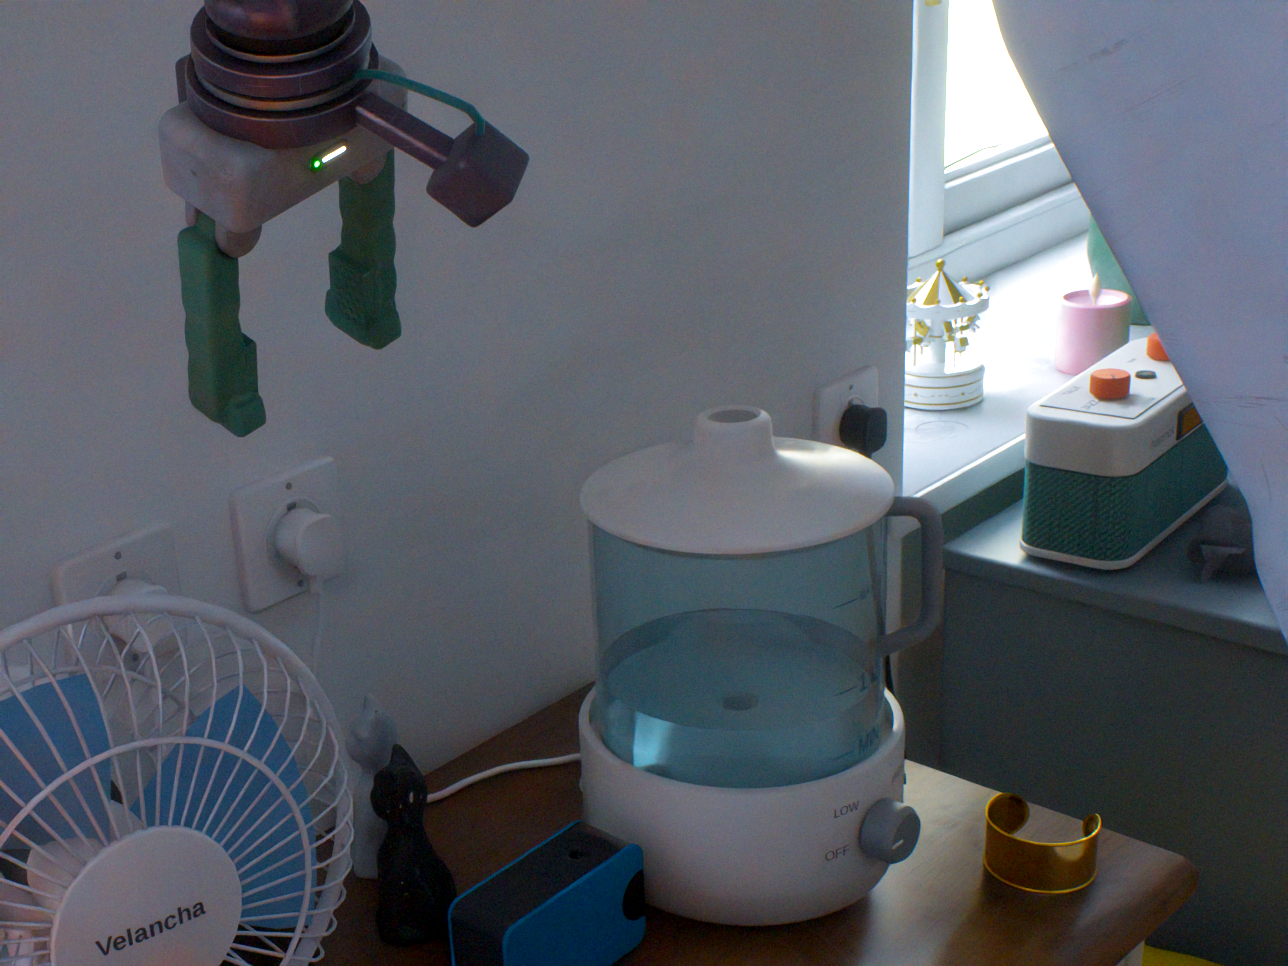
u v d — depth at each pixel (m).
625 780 0.973
